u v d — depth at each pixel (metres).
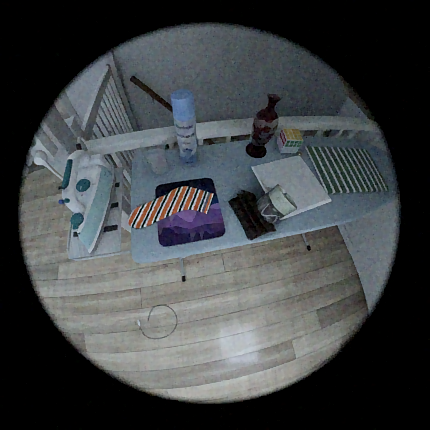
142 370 0.963
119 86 1.121
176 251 0.431
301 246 1.357
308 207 0.490
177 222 0.461
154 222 0.458
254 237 0.440
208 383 0.945
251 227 0.452
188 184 0.515
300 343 1.052
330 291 1.204
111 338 1.041
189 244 0.440
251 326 1.107
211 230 0.453
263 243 1.364
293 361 1.000
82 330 1.044
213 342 1.061
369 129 0.685
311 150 0.585
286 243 1.367
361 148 0.624
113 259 1.280
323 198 0.505
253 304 1.169
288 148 0.563
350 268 1.278
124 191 0.969
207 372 0.977
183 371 0.975
